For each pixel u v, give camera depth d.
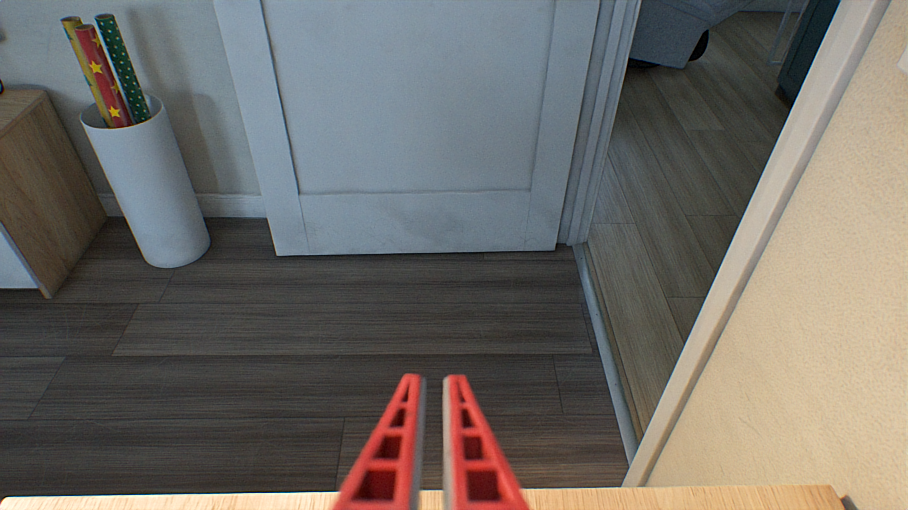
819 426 0.576
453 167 1.658
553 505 0.506
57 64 1.601
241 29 1.345
